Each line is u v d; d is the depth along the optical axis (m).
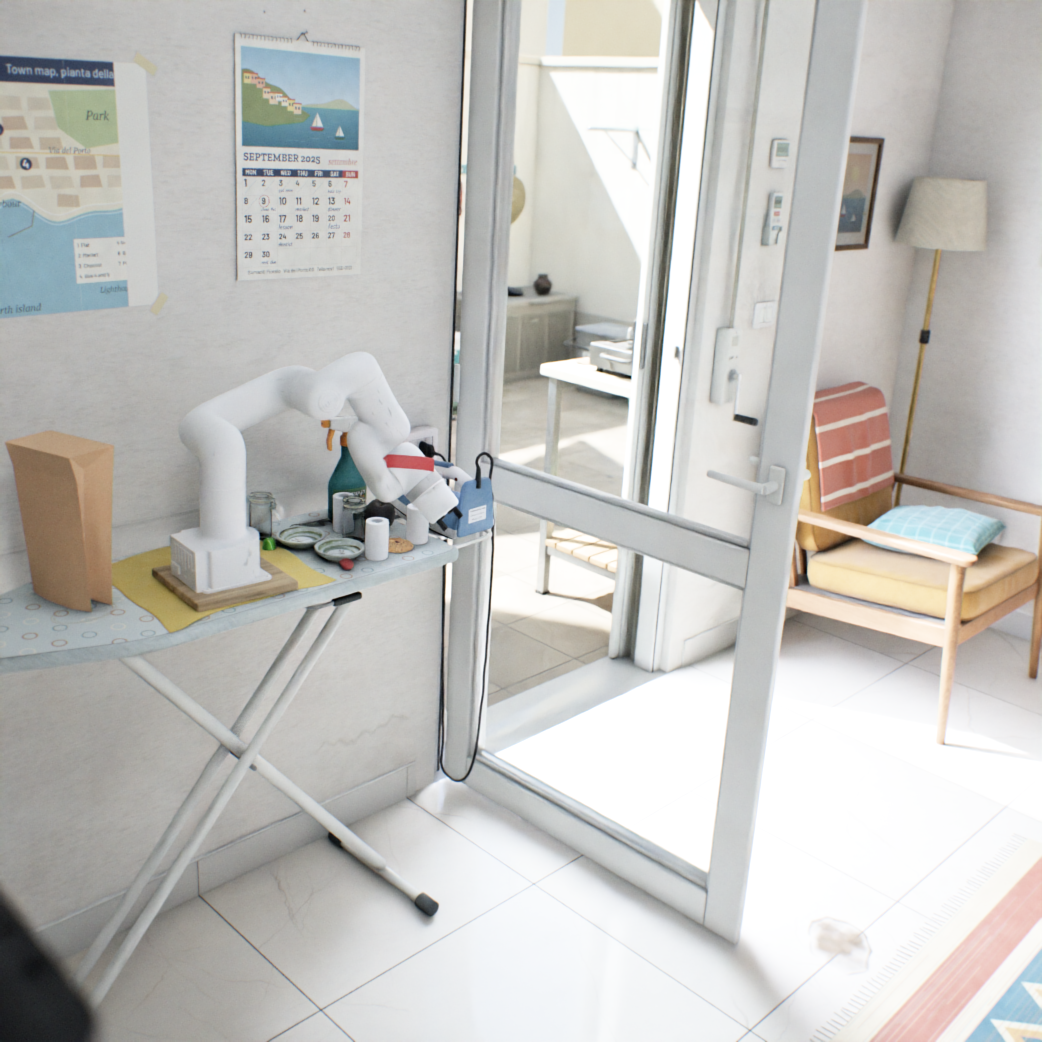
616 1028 2.277
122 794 2.388
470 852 2.791
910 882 2.770
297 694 2.655
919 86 3.913
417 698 2.943
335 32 2.277
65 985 0.395
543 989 2.368
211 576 2.006
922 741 3.415
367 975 2.379
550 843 2.842
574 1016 2.301
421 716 2.972
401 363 2.617
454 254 2.684
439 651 3.000
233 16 2.119
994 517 4.164
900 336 4.285
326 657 2.688
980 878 2.799
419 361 2.654
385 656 2.824
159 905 2.192
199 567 1.995
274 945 2.449
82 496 1.911
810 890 2.721
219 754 2.296
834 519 3.544
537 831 2.887
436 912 2.571
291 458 2.470
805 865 2.812
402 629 2.841
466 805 2.978
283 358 2.389
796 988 2.409
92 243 2.041
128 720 2.352
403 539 2.333
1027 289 3.934
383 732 2.888
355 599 2.193
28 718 2.194
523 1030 2.259
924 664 3.911
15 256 1.954
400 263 2.541
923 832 2.971
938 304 4.166
